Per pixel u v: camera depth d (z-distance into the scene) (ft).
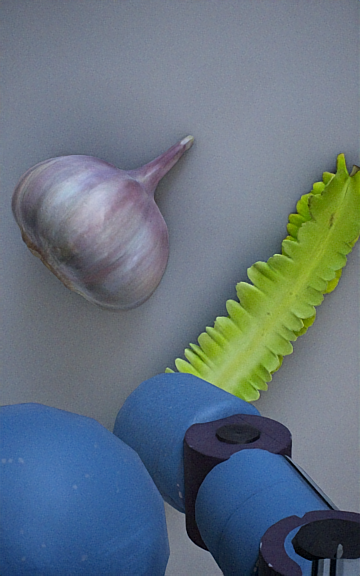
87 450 0.208
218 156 1.098
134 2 1.069
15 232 1.149
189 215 1.118
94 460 0.207
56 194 0.970
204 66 1.076
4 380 1.195
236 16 1.059
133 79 1.089
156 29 1.073
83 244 0.960
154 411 0.491
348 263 1.108
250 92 1.077
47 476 0.200
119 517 0.203
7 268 1.160
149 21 1.072
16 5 1.085
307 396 1.152
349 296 1.117
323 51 1.056
